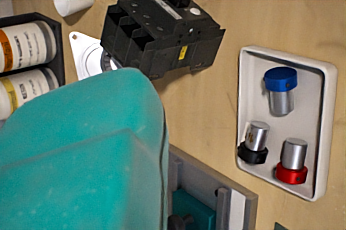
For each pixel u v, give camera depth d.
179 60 0.530
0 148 0.084
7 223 0.060
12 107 0.811
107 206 0.056
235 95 0.561
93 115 0.081
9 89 0.807
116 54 0.526
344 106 0.461
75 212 0.057
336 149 0.480
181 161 0.644
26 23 0.818
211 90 0.588
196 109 0.617
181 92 0.630
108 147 0.065
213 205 0.619
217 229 0.612
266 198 0.567
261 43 0.514
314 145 0.494
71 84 0.095
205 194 0.625
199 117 0.617
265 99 0.526
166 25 0.501
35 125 0.086
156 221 0.064
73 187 0.060
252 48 0.503
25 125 0.087
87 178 0.061
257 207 0.581
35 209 0.060
